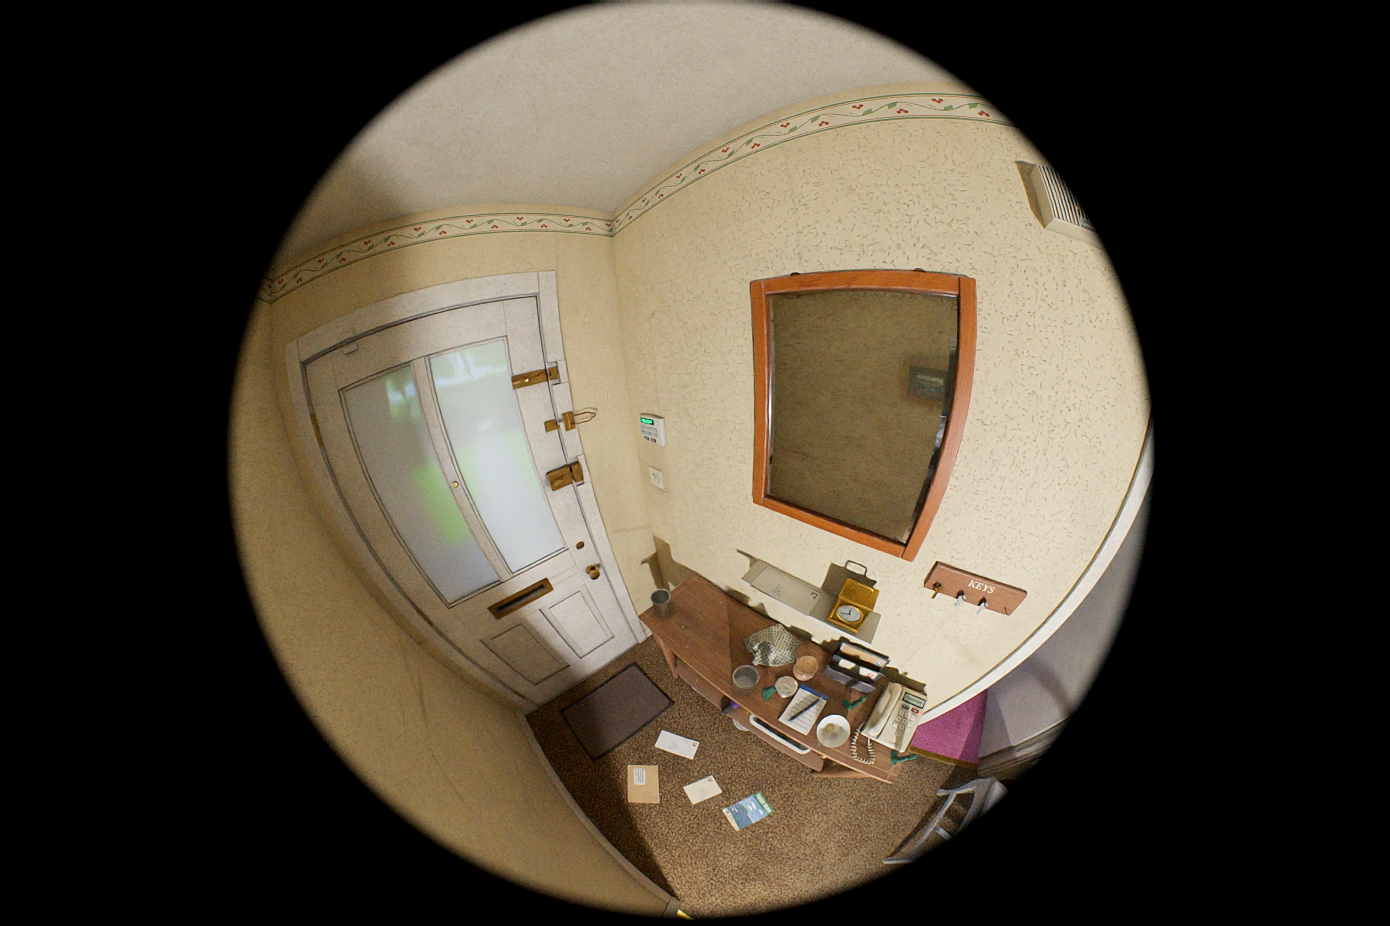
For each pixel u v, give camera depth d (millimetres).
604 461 1025
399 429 458
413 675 340
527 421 767
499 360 658
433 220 307
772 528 717
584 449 948
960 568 332
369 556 369
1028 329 142
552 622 988
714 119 271
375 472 408
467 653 652
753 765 666
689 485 938
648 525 1290
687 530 1059
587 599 1121
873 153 179
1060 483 139
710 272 563
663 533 1231
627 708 1017
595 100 171
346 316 216
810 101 160
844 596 493
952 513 339
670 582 1411
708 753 762
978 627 284
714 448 782
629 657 1359
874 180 216
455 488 621
